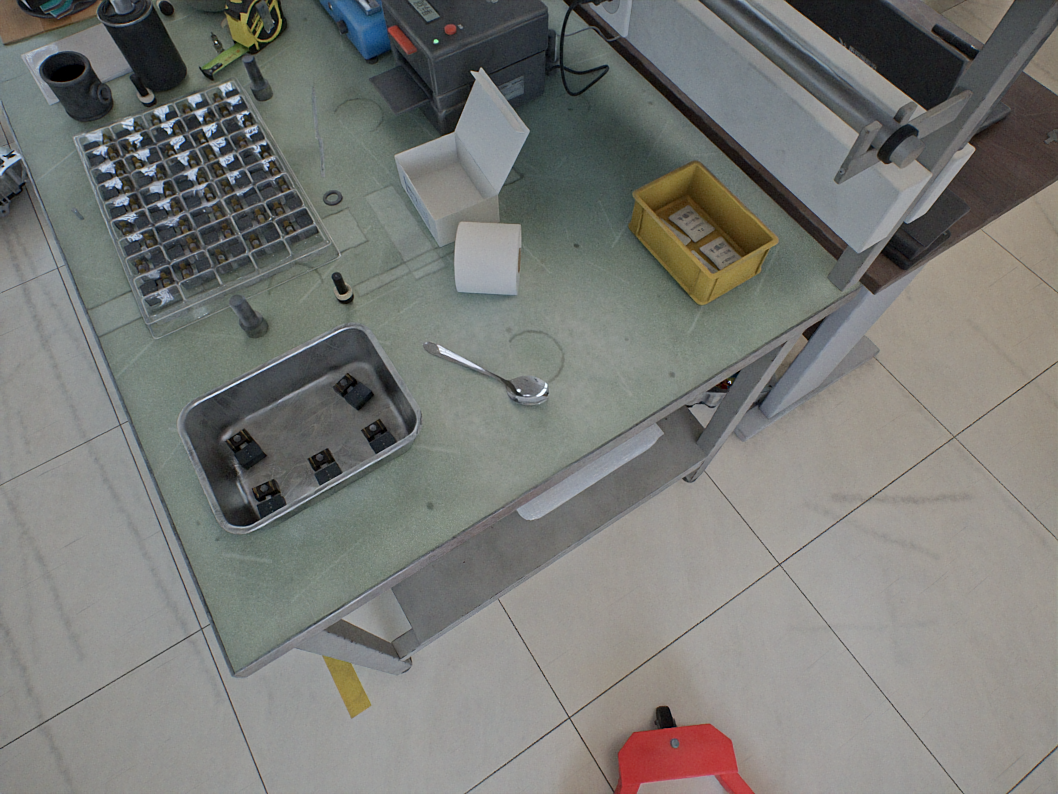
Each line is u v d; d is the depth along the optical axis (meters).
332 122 1.015
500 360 0.828
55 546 1.546
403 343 0.839
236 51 1.078
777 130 0.761
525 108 1.028
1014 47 0.555
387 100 0.948
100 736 1.370
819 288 0.875
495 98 0.836
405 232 0.919
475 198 0.945
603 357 0.829
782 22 0.779
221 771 1.342
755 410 1.655
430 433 0.784
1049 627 1.462
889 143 0.545
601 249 0.905
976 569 1.518
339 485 0.727
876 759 1.348
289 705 1.395
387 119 1.018
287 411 0.796
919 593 1.495
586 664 1.430
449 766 1.345
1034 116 1.116
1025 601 1.486
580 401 0.802
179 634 1.459
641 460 1.426
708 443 1.391
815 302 0.866
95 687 1.412
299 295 0.872
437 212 0.933
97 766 1.346
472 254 0.798
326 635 0.830
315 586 0.705
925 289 1.865
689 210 0.919
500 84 0.962
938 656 1.436
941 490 1.602
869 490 1.603
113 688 1.411
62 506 1.590
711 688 1.408
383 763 1.347
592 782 1.332
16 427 1.682
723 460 1.638
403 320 0.855
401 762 1.348
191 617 1.475
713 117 0.843
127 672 1.426
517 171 0.969
